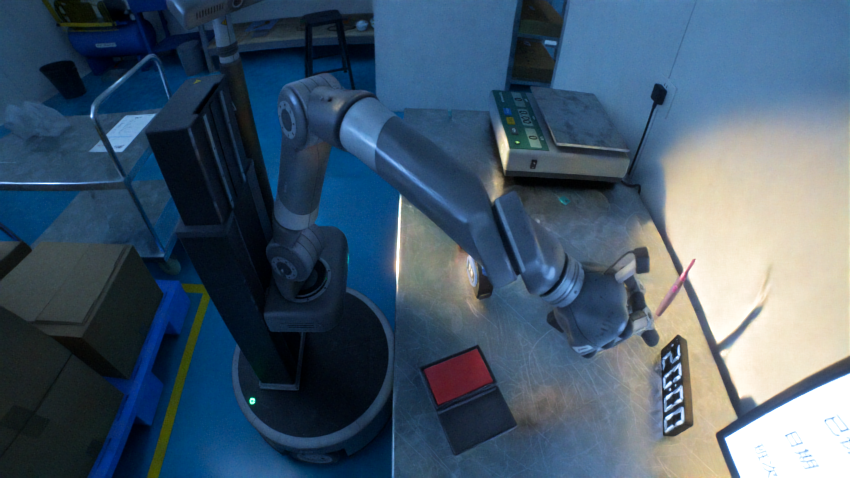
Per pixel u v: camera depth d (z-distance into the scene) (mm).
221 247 746
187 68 3196
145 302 1369
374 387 1220
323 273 1011
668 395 592
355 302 1424
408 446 555
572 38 1444
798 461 339
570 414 594
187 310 1629
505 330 694
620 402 606
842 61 444
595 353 476
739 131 626
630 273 431
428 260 789
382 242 1979
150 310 1402
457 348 667
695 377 632
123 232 1659
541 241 423
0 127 2633
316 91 567
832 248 455
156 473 1166
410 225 849
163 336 1538
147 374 1281
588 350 458
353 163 2383
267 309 929
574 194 948
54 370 921
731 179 656
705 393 611
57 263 1183
